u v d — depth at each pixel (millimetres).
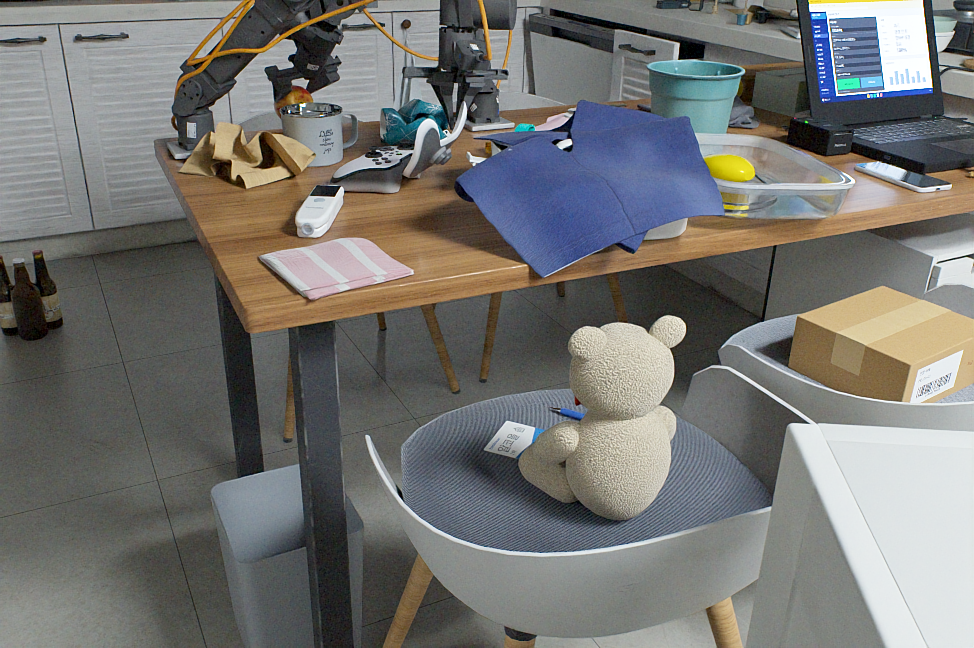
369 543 1767
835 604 611
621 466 980
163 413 2192
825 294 1810
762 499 1092
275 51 3099
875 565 589
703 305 2843
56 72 2820
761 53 2474
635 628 939
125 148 3001
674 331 975
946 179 1511
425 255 1143
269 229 1220
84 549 1735
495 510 1060
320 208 1219
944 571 585
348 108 3299
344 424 2163
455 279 1085
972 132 1737
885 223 1378
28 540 1755
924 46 1853
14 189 2900
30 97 2819
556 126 1619
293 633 1406
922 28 1850
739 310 2813
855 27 1777
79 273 2980
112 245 3152
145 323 2646
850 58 1772
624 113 1380
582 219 1123
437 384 2349
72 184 2969
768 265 2623
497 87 1783
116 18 2820
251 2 1411
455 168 1513
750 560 898
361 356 2483
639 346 951
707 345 2587
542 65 3428
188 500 1881
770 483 1127
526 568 827
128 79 2925
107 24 2833
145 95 2966
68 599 1612
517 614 900
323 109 1550
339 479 1214
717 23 2661
